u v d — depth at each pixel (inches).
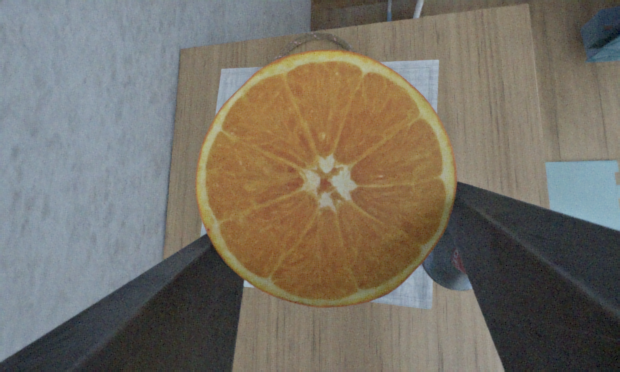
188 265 2.70
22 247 7.72
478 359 9.65
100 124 10.01
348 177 3.00
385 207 2.98
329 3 46.90
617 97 37.42
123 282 10.81
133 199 11.33
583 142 37.49
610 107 37.43
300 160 3.04
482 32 11.16
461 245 3.11
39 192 8.14
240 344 11.38
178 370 2.34
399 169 2.96
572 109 38.31
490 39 11.06
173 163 13.21
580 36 39.38
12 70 7.58
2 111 7.36
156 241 12.49
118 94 10.75
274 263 3.09
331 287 3.06
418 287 10.29
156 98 12.65
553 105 38.85
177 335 2.40
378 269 3.02
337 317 10.77
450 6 43.74
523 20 10.91
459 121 10.87
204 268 2.94
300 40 12.49
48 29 8.45
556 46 39.83
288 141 3.05
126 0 11.18
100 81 10.04
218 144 3.09
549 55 39.85
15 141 7.62
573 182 36.74
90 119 9.66
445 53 11.34
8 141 7.47
